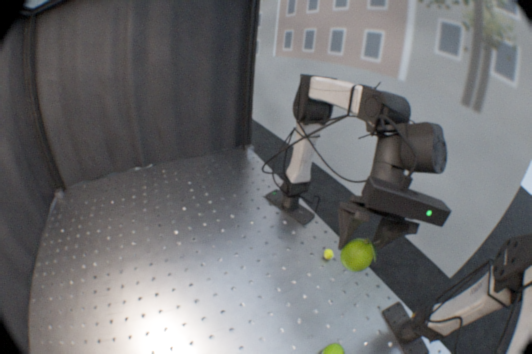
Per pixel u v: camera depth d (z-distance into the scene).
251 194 0.799
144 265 0.479
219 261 0.535
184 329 0.357
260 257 0.562
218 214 0.691
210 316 0.398
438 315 0.238
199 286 0.461
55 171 0.583
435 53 1.102
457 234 1.286
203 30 0.698
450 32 0.883
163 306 0.394
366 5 1.454
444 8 0.801
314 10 2.082
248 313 0.418
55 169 0.589
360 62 1.841
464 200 1.207
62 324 0.232
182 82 0.796
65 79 0.468
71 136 0.611
